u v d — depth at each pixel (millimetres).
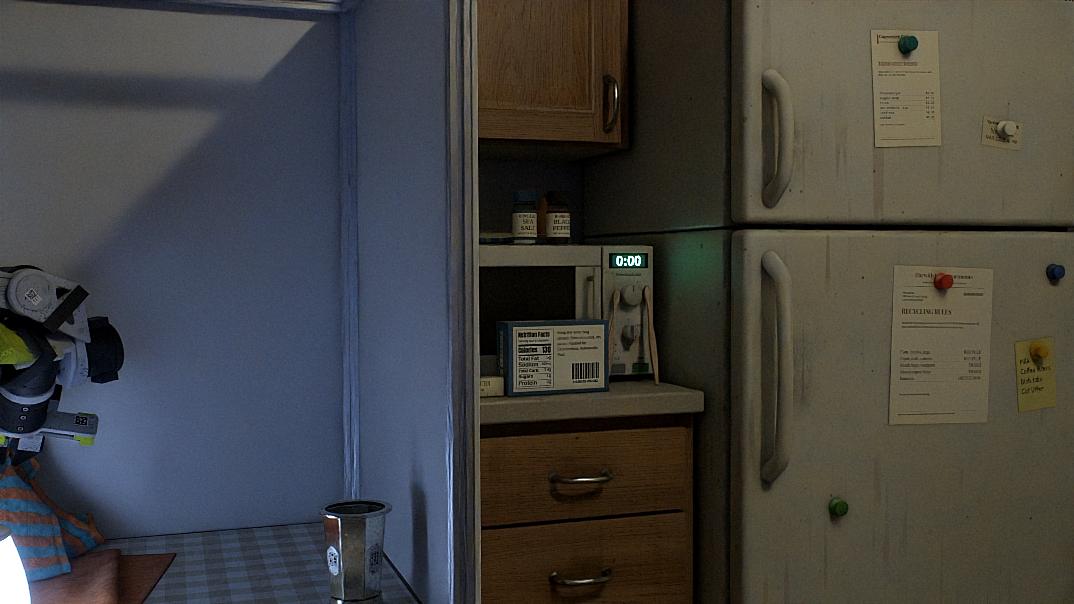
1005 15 1907
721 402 1831
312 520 1486
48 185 1362
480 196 2372
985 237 1909
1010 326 1934
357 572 1080
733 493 1797
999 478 1937
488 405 1728
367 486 1434
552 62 2063
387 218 1273
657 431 1856
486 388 1788
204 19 1418
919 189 1857
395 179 1224
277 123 1453
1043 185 1949
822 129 1787
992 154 1908
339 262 1487
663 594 1870
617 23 2105
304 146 1466
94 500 1393
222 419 1442
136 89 1393
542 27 2054
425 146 1080
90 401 1387
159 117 1403
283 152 1457
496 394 1795
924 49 1849
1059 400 1978
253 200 1446
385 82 1271
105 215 1386
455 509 922
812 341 1795
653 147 2065
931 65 1855
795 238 1777
